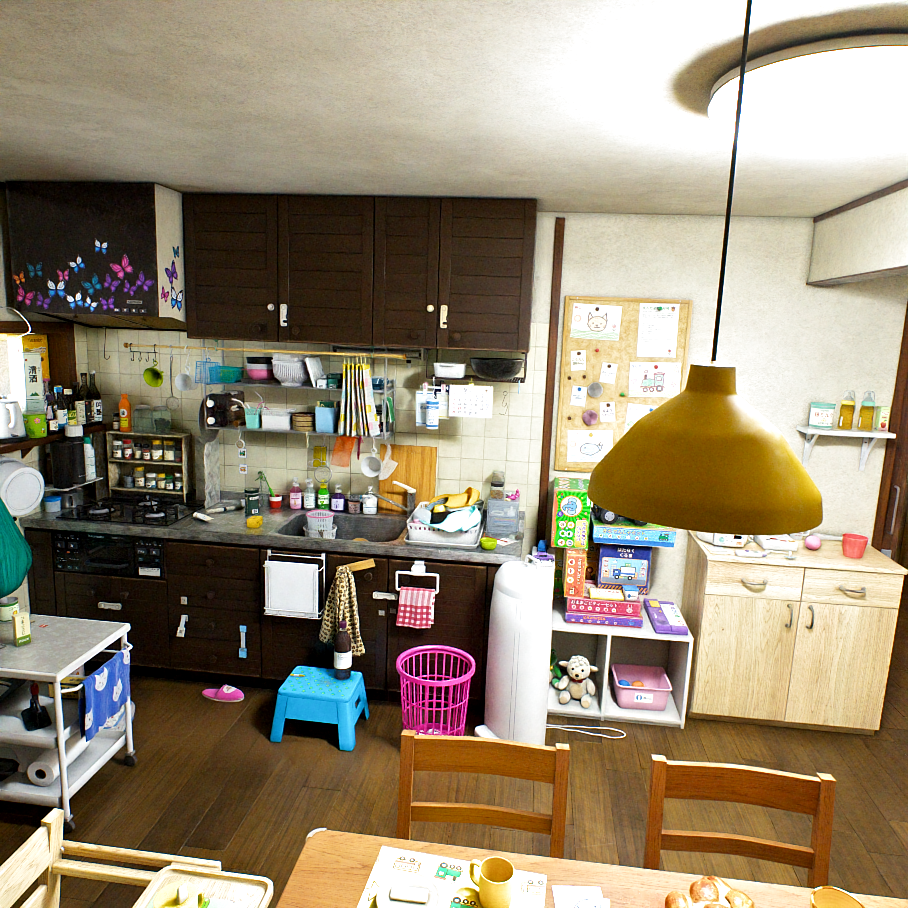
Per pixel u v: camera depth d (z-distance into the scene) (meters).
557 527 3.338
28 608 3.488
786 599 3.161
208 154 2.470
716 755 3.064
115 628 2.693
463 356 3.584
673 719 3.274
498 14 1.278
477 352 3.572
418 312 3.208
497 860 1.399
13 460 3.297
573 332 3.484
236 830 2.503
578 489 3.310
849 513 3.485
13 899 1.321
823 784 1.607
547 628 2.848
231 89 1.756
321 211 3.183
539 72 1.560
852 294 3.308
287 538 3.232
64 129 2.198
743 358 3.419
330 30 1.377
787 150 1.660
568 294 3.467
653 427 0.881
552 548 3.541
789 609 3.167
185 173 2.813
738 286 3.364
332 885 1.403
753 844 1.652
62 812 1.439
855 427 3.411
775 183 2.579
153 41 1.464
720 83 1.511
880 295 3.294
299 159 2.496
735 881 1.452
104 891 2.212
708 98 1.686
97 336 3.809
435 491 3.727
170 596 3.384
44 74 1.691
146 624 3.431
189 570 3.348
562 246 3.420
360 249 3.191
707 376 0.880
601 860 2.428
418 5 1.254
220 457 3.842
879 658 3.156
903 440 3.435
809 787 1.618
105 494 3.838
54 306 3.172
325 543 3.213
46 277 3.152
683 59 1.453
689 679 3.390
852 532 3.500
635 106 1.768
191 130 2.158
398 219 3.147
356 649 3.226
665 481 0.825
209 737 3.053
